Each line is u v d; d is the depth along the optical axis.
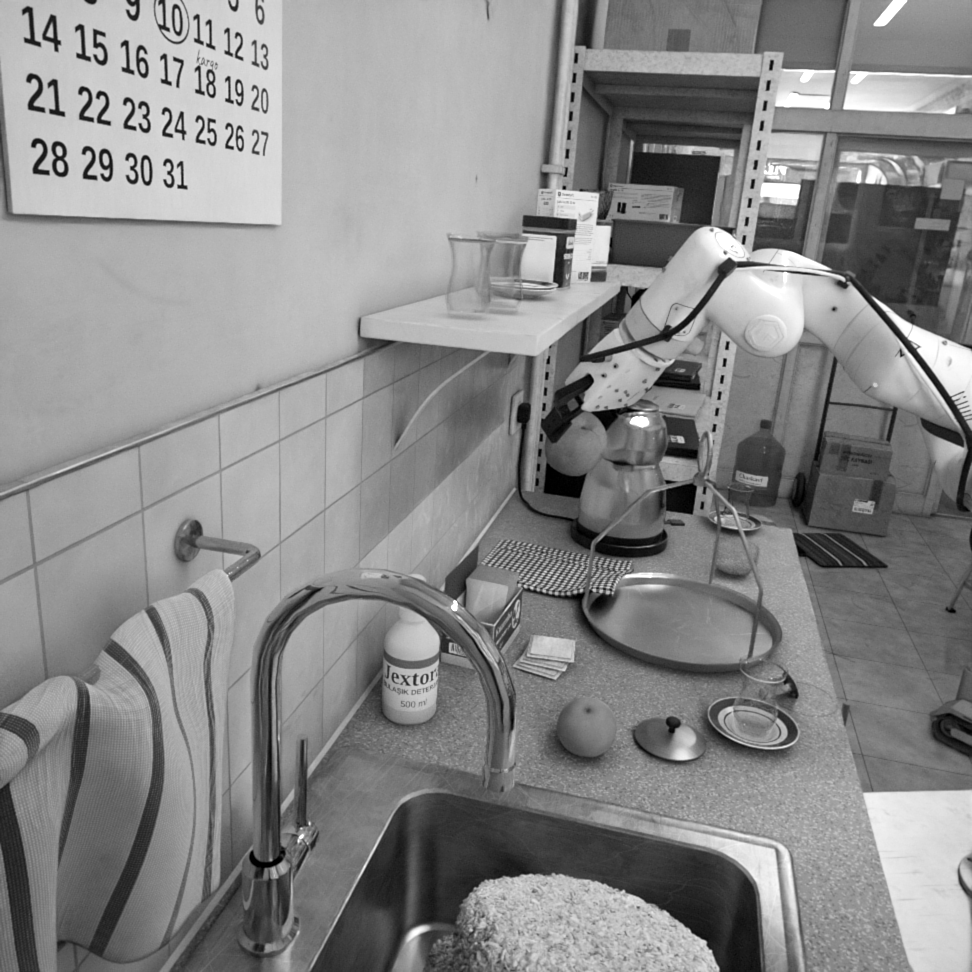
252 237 0.688
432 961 0.787
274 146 0.694
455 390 1.331
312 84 0.751
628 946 0.702
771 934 0.773
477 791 0.934
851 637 3.371
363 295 0.934
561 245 1.387
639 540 1.612
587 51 1.797
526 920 0.709
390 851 0.893
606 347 0.952
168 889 0.496
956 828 1.210
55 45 0.455
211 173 0.612
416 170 1.043
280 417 0.761
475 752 1.004
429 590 0.598
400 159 0.986
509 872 0.936
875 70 4.403
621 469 1.580
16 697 0.488
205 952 0.711
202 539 0.632
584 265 1.561
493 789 0.622
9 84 0.429
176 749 0.479
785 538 1.771
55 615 0.510
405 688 1.026
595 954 0.679
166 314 0.591
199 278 0.624
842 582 3.895
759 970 0.746
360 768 0.957
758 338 0.871
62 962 0.564
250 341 0.709
